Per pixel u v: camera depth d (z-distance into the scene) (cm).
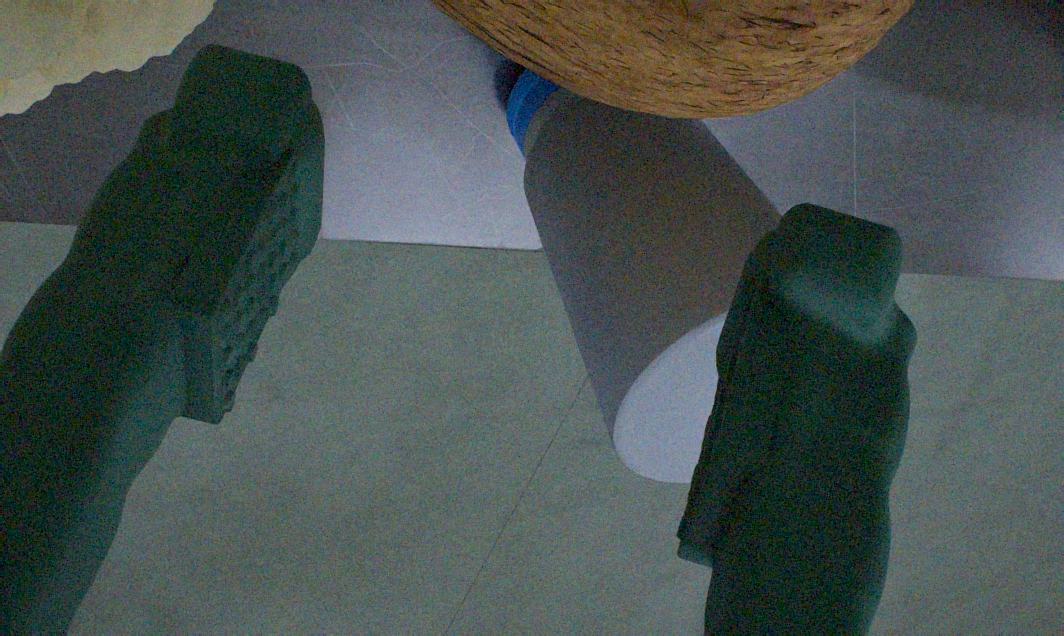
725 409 16.8
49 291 16.5
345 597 209.9
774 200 44.7
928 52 42.2
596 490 211.0
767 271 18.1
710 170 32.9
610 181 33.0
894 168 45.5
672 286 30.4
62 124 34.3
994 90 44.3
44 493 14.8
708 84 25.5
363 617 215.4
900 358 17.9
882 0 24.6
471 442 192.6
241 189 17.8
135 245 17.2
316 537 196.7
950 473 242.7
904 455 233.2
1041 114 45.9
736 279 30.1
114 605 193.0
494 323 176.5
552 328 180.8
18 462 15.0
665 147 33.3
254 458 180.3
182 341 16.9
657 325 30.2
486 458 196.3
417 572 211.3
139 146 18.4
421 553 208.0
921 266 49.8
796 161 43.7
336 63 35.6
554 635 238.6
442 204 40.2
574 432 198.6
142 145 18.4
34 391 15.7
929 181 46.5
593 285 32.1
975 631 295.7
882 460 16.7
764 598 15.3
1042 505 263.2
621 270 31.5
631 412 30.8
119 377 16.0
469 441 192.3
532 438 196.4
